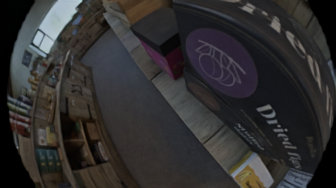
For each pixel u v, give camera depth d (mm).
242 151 163
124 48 1335
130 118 935
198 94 190
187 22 62
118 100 1041
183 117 223
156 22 156
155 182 671
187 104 231
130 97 1012
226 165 162
